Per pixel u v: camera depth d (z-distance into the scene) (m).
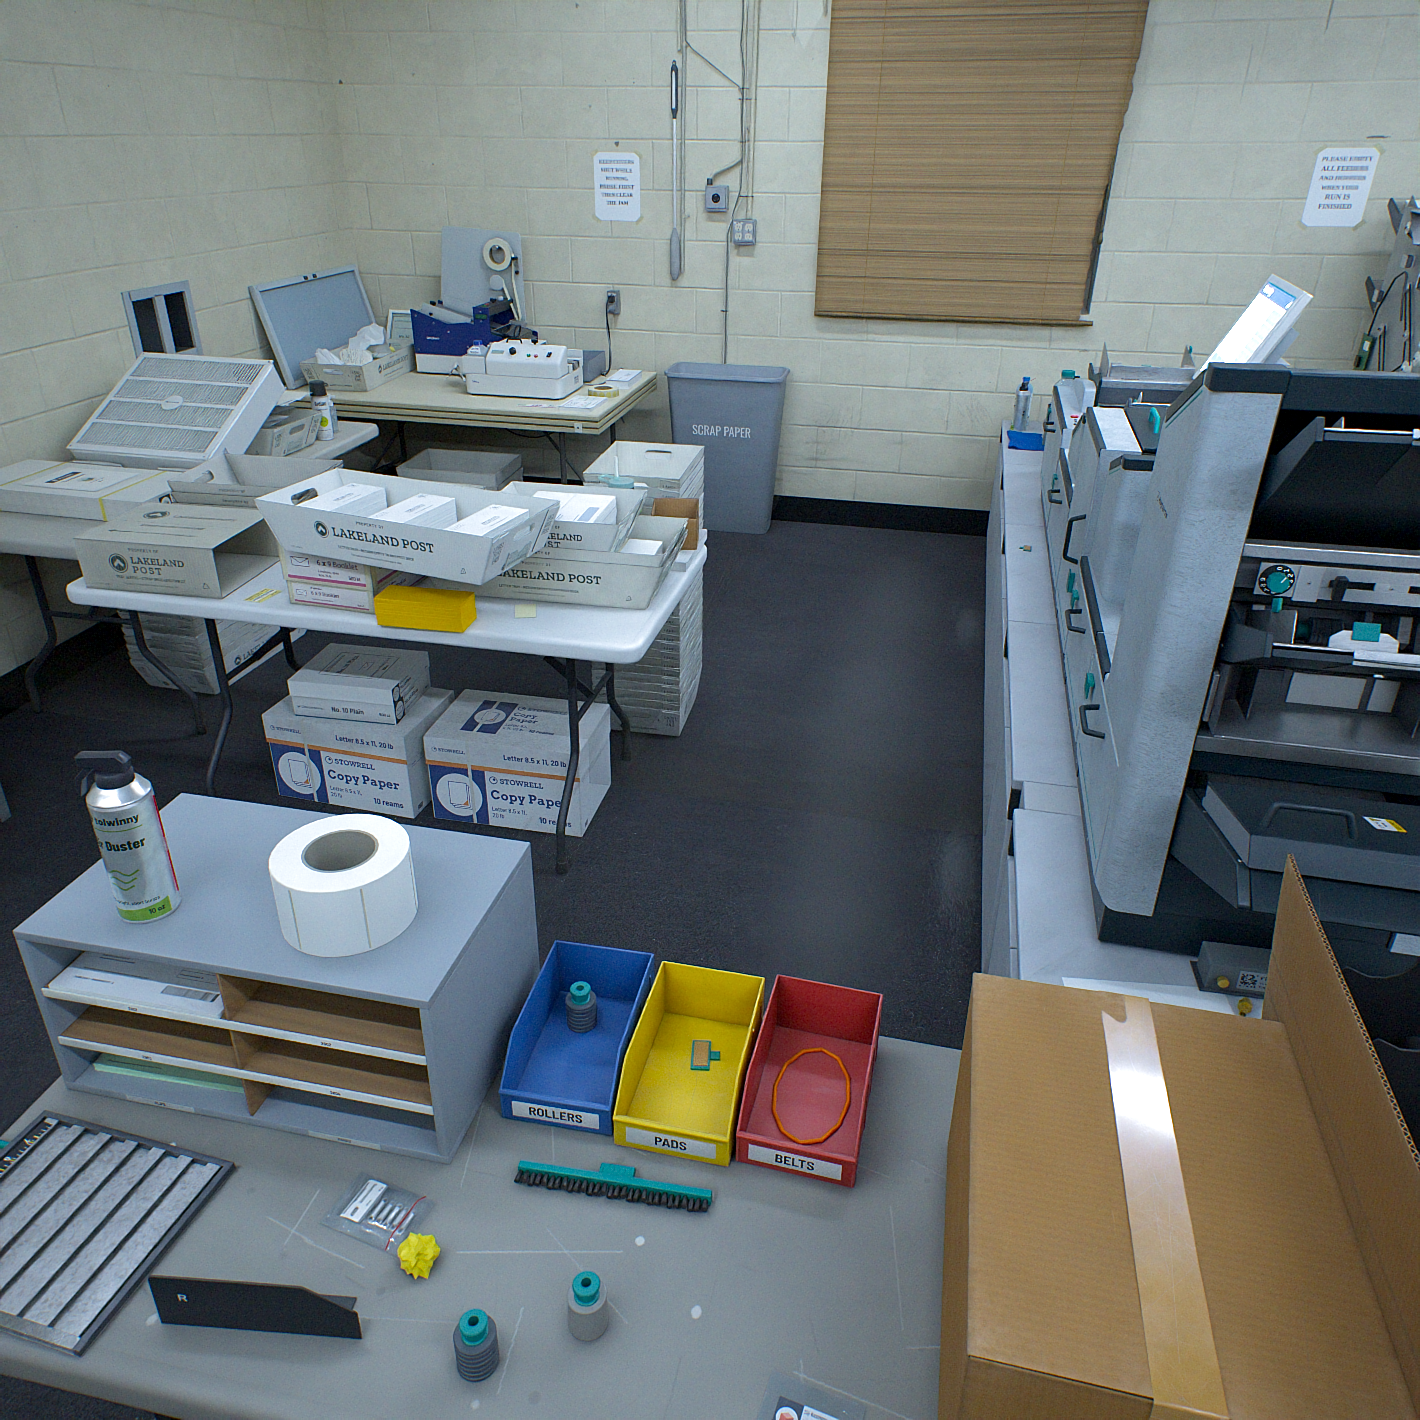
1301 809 1.364
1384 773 1.595
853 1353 1.078
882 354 5.157
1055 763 2.336
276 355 4.842
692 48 4.767
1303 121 4.415
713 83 4.819
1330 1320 0.842
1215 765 1.646
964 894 2.909
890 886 2.936
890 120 4.692
